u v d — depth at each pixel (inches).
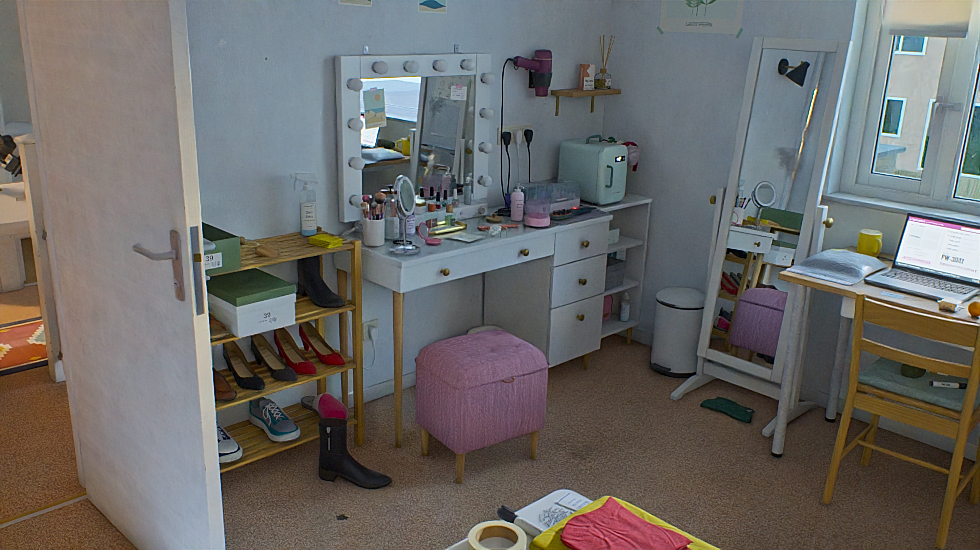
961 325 101.21
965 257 118.08
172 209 79.39
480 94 143.84
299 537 108.17
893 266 124.47
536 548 56.04
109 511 109.09
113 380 98.94
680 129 158.96
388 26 130.45
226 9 112.27
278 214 125.00
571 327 151.63
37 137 103.31
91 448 109.25
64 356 112.24
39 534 107.18
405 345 148.71
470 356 119.85
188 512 90.86
